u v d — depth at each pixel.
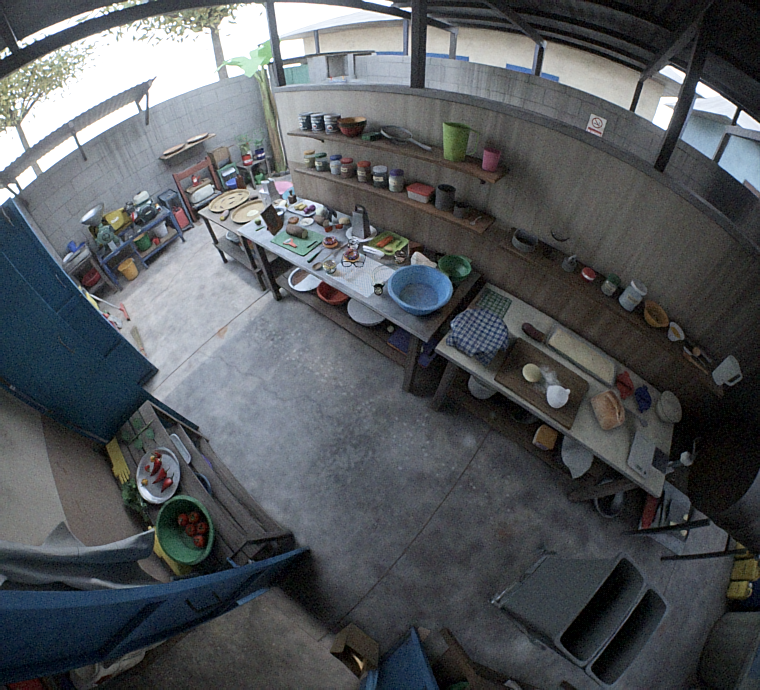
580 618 0.752
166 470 1.132
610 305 1.023
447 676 0.844
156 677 0.787
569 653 0.525
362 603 1.347
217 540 0.987
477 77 2.549
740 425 0.707
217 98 3.073
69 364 0.957
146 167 2.936
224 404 2.154
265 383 2.257
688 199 0.600
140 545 0.709
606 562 0.782
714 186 1.390
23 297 0.639
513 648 1.053
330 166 1.672
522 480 1.743
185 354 2.444
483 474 1.796
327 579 1.442
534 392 1.244
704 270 0.696
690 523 0.804
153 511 1.030
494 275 1.639
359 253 1.818
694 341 0.889
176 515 1.013
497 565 1.430
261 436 2.005
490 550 1.495
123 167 2.647
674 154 1.585
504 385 1.280
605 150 0.754
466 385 1.975
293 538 1.596
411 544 1.565
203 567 0.915
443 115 1.123
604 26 0.801
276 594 1.367
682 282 0.816
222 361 2.389
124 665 0.627
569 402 1.200
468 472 1.813
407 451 1.923
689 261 0.740
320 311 2.405
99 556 0.515
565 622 0.628
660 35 0.475
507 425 1.789
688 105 0.376
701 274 0.717
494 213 1.356
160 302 2.877
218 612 0.781
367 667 0.912
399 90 1.132
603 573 0.732
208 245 3.444
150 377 2.306
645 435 1.063
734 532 0.518
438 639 1.170
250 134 3.938
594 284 1.097
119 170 2.626
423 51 0.934
